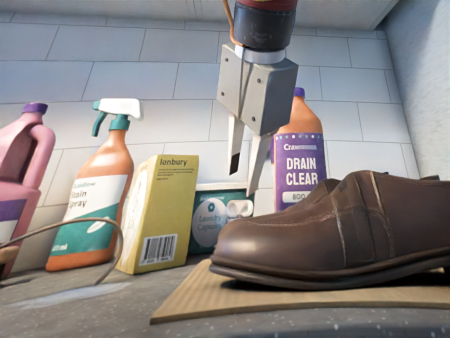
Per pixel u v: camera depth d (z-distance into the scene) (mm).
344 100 897
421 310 223
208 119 817
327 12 922
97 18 906
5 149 603
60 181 723
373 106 903
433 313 218
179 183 462
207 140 794
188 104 828
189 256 533
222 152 786
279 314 210
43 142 631
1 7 864
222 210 573
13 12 883
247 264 257
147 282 350
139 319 225
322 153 559
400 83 933
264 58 409
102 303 284
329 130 851
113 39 884
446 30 750
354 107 892
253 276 252
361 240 274
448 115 736
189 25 936
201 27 939
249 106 422
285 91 422
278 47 408
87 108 794
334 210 288
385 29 1036
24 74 814
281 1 386
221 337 183
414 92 863
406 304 227
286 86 421
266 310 218
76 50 856
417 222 292
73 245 561
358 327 193
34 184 603
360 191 302
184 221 449
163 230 433
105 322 229
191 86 851
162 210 440
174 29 923
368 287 261
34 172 609
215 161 775
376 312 214
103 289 344
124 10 887
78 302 301
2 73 809
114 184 602
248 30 397
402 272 271
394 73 964
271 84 398
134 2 854
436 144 775
